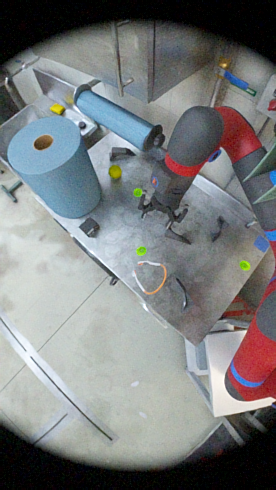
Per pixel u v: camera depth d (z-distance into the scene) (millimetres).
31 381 1533
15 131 1362
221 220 901
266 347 403
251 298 1610
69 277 1792
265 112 465
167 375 1529
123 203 988
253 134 409
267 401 825
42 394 1501
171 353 1579
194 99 649
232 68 478
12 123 1302
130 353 1590
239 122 392
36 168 635
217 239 917
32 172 631
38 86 1349
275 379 538
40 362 1580
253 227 923
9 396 1490
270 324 380
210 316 818
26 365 1573
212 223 942
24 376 1545
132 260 900
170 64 385
